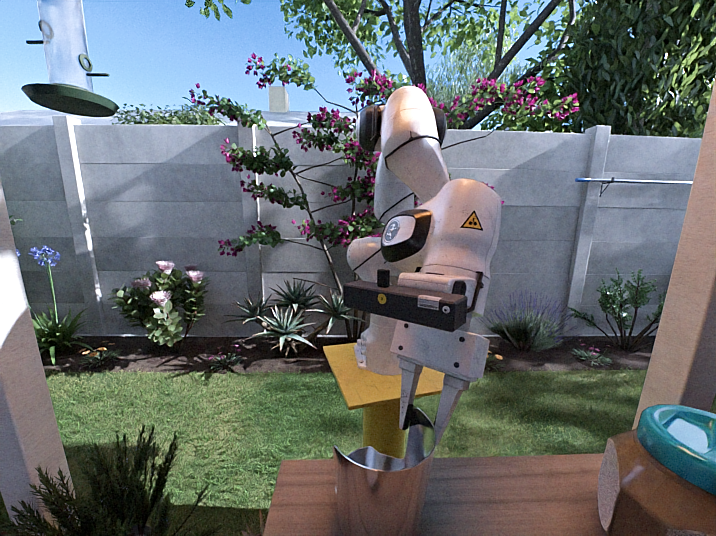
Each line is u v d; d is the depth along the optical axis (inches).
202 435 58.29
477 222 13.67
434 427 13.29
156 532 26.02
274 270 103.33
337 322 108.06
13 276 26.45
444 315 9.32
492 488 15.58
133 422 61.50
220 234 100.21
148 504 31.45
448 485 15.76
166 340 79.79
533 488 15.56
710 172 25.50
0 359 25.37
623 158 98.12
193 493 45.43
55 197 96.11
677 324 28.20
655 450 10.84
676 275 28.33
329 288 105.29
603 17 218.52
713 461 9.42
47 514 29.32
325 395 72.25
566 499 14.91
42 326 90.81
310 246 101.86
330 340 104.66
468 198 14.06
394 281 105.36
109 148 93.37
